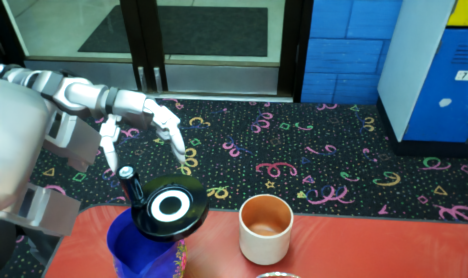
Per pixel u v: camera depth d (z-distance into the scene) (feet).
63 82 1.898
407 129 5.447
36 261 4.581
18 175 0.734
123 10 6.258
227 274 1.818
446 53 4.636
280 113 6.851
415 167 5.750
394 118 5.831
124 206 2.148
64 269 1.848
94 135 0.960
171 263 1.536
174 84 7.170
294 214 2.089
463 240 1.951
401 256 1.883
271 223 2.008
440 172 5.663
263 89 7.094
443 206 5.165
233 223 2.049
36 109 0.782
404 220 2.050
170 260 1.529
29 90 0.797
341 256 1.886
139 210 1.511
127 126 6.605
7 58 7.068
